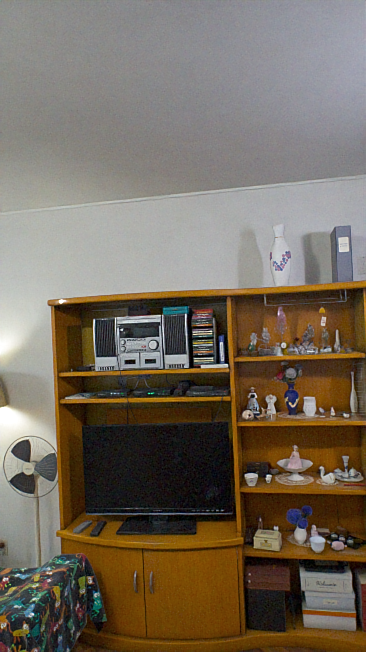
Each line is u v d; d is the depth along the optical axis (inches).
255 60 65.25
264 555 108.61
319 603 108.11
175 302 122.53
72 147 92.45
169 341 110.89
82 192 121.77
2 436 137.33
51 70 65.42
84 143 90.79
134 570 107.50
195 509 112.76
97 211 131.78
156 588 106.52
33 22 55.30
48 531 134.50
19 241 136.37
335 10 55.61
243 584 107.68
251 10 54.94
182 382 118.52
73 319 126.31
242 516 113.36
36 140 88.40
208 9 54.43
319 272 120.20
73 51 61.29
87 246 132.34
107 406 129.68
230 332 109.40
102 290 131.46
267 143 94.91
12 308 136.77
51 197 124.90
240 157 101.99
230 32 58.84
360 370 112.05
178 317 110.36
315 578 108.47
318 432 118.87
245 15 55.77
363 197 118.17
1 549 136.53
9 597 95.29
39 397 135.09
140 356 111.99
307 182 119.98
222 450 112.26
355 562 117.11
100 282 131.58
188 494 113.06
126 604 107.99
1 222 137.49
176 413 125.29
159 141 91.46
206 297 109.06
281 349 113.33
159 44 60.63
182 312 110.60
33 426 135.44
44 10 53.36
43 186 115.50
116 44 60.22
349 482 110.18
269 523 121.18
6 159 97.07
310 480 112.86
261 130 88.52
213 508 112.31
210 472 112.53
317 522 118.88
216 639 105.49
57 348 116.30
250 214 123.59
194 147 95.26
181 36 59.19
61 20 55.17
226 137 91.01
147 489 114.12
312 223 120.55
